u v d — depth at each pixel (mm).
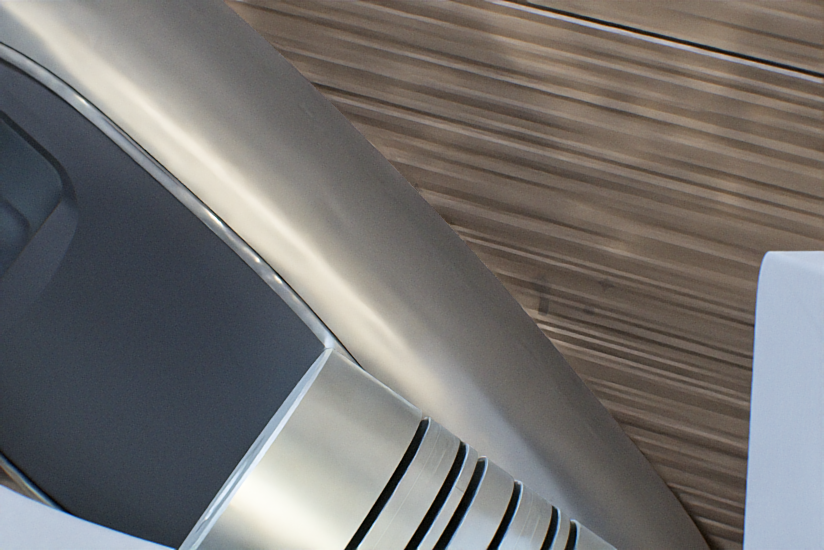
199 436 155
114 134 147
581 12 158
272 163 149
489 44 162
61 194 151
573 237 168
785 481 126
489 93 164
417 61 165
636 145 162
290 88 155
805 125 156
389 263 151
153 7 150
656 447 174
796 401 122
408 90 167
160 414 155
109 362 155
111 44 148
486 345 153
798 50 153
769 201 160
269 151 149
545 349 159
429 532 131
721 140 159
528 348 157
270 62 155
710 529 176
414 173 170
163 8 151
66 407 159
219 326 151
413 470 133
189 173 148
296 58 169
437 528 131
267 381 151
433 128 168
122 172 148
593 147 163
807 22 152
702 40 156
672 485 176
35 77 147
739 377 168
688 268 165
